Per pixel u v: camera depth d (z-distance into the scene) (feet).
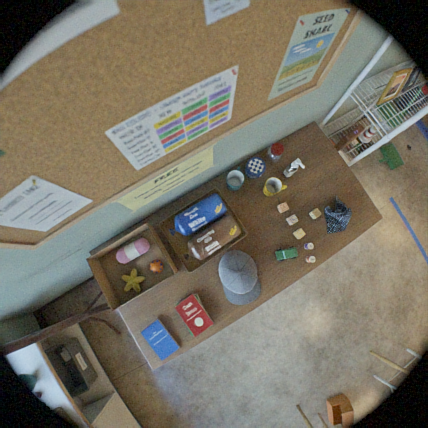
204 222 3.454
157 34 1.041
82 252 3.587
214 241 3.345
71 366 5.266
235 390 5.526
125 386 5.525
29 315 5.367
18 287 3.227
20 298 3.794
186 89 1.545
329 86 3.006
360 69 2.989
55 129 1.206
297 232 3.657
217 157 3.188
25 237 2.029
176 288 3.623
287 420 5.347
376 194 6.491
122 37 0.955
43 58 0.815
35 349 3.878
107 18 0.829
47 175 1.500
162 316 3.544
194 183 3.654
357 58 2.588
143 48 1.074
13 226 1.744
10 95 0.854
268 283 3.639
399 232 6.280
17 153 1.171
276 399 5.471
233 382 5.567
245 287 3.298
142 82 1.279
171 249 3.735
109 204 2.607
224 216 3.510
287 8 1.274
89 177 1.834
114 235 3.758
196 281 3.644
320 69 2.306
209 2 1.004
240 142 3.158
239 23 1.232
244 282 3.285
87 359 5.263
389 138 3.165
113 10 0.805
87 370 4.996
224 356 5.694
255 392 5.513
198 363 5.660
